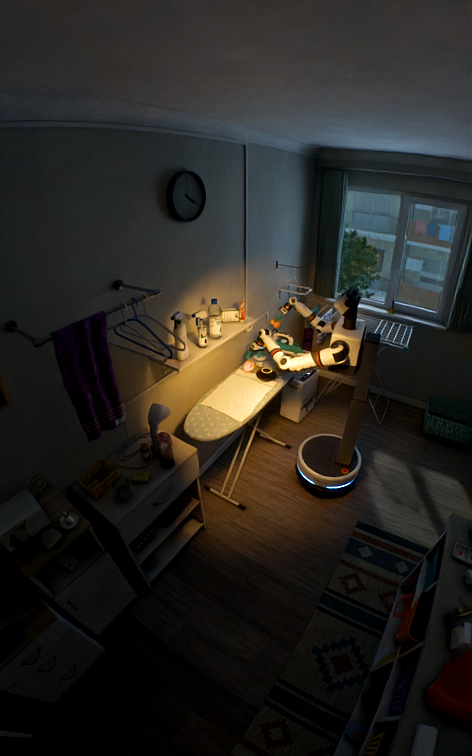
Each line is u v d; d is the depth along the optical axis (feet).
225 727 3.601
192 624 5.222
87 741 3.174
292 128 5.822
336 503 7.781
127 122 3.815
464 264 8.096
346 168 8.779
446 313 9.502
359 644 4.744
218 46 2.082
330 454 8.196
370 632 4.921
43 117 2.868
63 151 3.278
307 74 2.711
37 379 3.993
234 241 6.993
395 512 7.389
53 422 4.382
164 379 6.303
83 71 2.283
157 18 1.555
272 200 7.816
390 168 8.234
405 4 1.240
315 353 6.095
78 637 3.758
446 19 1.288
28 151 2.924
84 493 4.758
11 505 3.671
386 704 2.813
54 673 3.410
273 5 1.444
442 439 9.581
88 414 3.797
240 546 6.808
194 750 3.257
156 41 1.906
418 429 10.077
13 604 3.304
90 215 3.952
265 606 5.567
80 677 4.099
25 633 3.002
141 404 5.982
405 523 7.073
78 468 5.000
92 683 4.043
